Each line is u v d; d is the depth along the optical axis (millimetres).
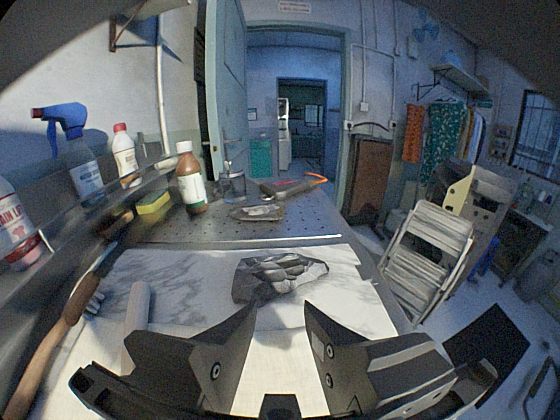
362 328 122
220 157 603
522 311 500
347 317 134
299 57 2243
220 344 54
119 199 223
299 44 2047
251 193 423
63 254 136
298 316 139
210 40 365
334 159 3323
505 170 531
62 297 105
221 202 379
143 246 234
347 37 921
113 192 268
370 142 1342
